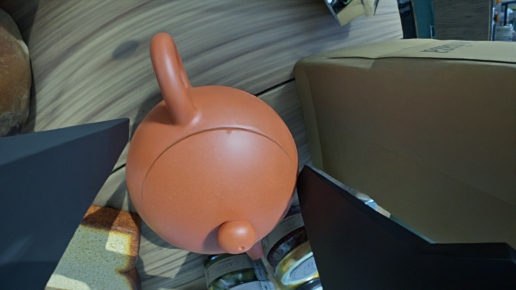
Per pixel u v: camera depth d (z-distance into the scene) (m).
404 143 0.067
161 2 0.072
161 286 0.135
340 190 0.059
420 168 0.063
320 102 0.114
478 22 0.592
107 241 0.079
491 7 0.476
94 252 0.076
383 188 0.087
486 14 0.519
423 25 1.031
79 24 0.055
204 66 0.095
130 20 0.068
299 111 0.132
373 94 0.072
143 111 0.088
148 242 0.114
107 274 0.085
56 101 0.061
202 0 0.081
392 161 0.079
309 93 0.120
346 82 0.083
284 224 0.138
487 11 0.504
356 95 0.081
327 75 0.093
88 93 0.070
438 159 0.053
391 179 0.081
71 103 0.066
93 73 0.068
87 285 0.078
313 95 0.117
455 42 0.074
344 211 0.052
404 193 0.074
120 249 0.085
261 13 0.097
